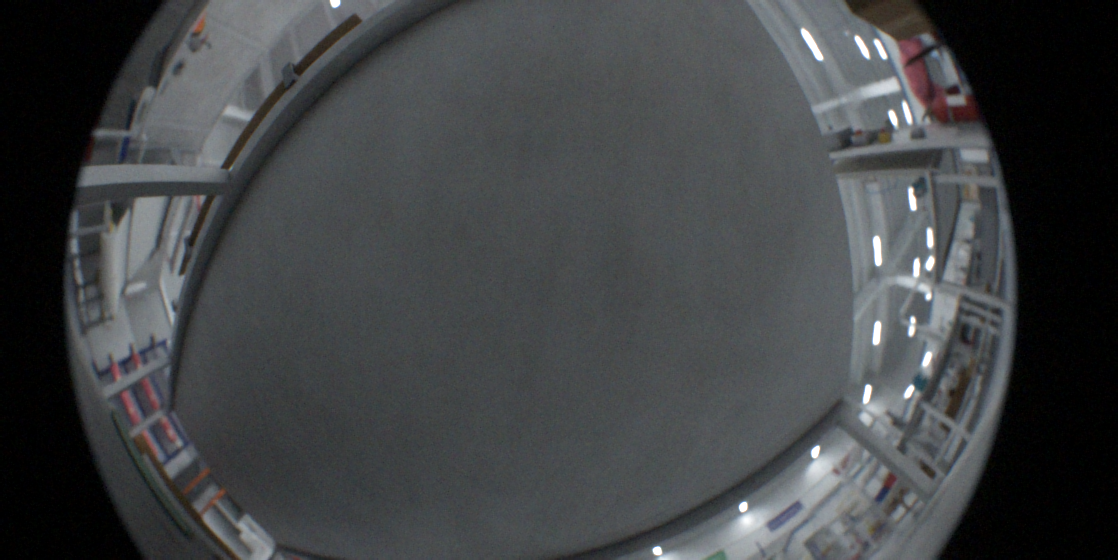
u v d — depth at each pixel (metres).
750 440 0.574
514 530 0.644
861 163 0.875
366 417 0.544
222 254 0.445
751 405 0.542
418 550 0.712
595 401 0.525
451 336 0.492
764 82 0.362
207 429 0.658
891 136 0.518
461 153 0.417
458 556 0.707
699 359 0.506
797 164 0.404
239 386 0.550
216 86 0.861
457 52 0.368
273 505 0.758
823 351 0.514
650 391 0.521
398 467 0.582
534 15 0.349
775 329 0.494
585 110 0.400
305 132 0.390
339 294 0.473
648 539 0.635
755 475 0.613
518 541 0.663
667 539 0.600
